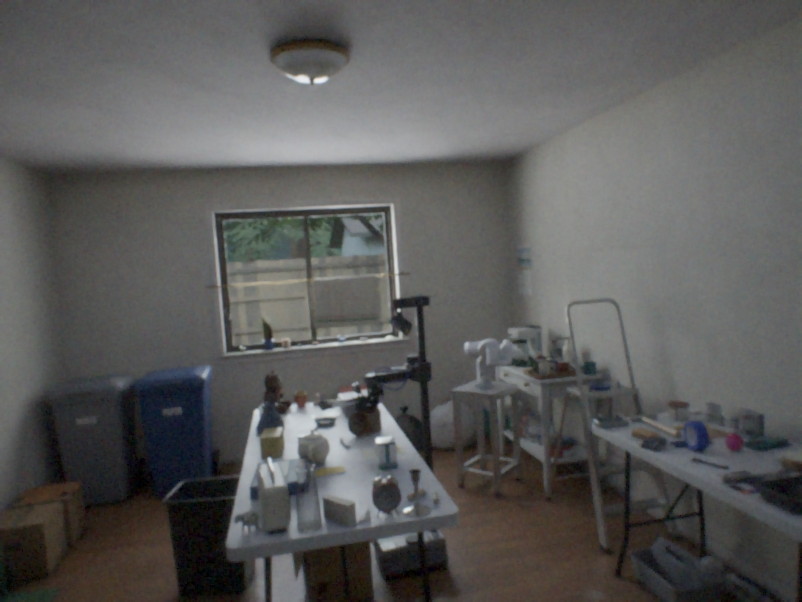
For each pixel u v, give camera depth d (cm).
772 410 248.5
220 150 395.8
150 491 427.7
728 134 260.8
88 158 394.5
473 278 516.8
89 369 453.9
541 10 202.0
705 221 279.1
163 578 302.4
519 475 401.7
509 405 482.2
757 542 262.5
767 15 219.5
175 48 215.0
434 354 513.0
